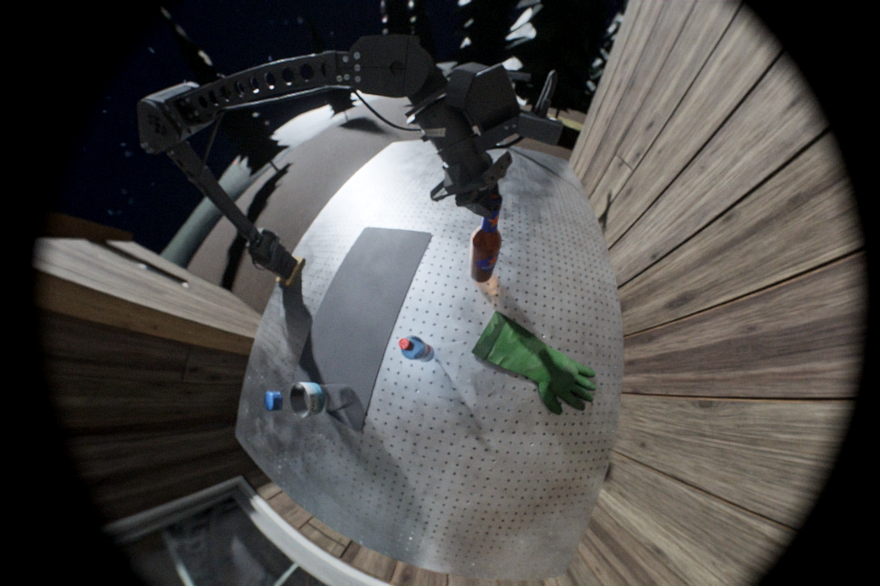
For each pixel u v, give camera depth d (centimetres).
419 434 29.4
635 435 21.6
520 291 40.3
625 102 22.2
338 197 64.0
